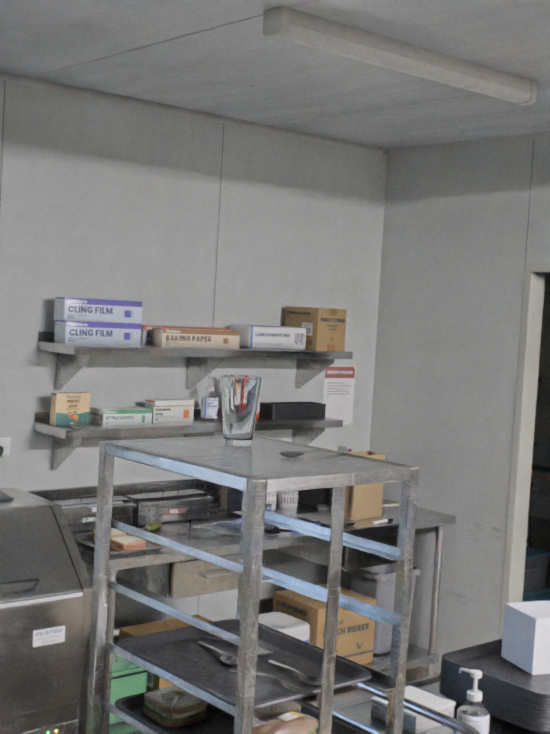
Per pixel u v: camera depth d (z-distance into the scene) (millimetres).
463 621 5135
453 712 2705
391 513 5093
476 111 4390
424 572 5326
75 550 3839
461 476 5149
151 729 2138
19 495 4068
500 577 4969
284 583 2366
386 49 3288
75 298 4244
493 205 5012
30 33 3495
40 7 3171
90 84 4283
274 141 5039
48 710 3685
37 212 4278
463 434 5141
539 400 6560
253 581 1855
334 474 1962
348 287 5430
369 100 4289
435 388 5278
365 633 4945
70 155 4353
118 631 4691
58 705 3709
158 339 4437
